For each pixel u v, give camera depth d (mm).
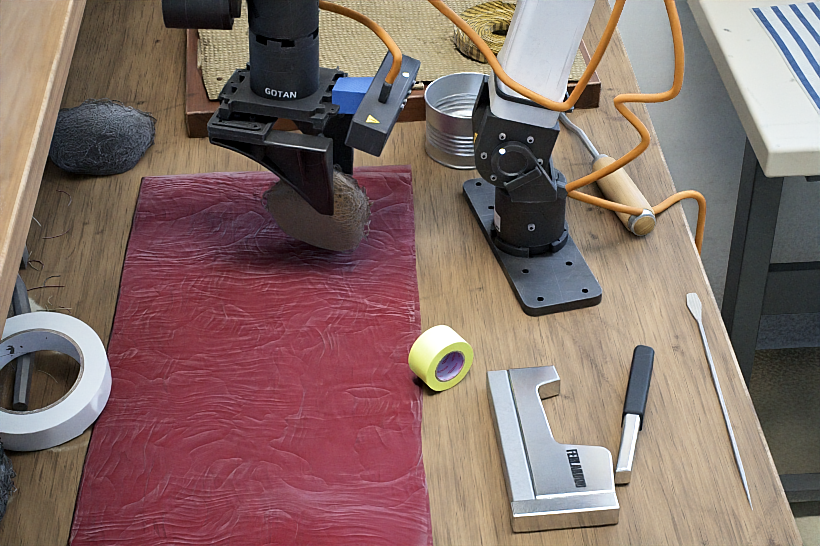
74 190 1399
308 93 1196
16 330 1161
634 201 1317
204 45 1543
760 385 2419
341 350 1202
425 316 1239
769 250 1976
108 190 1398
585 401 1152
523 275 1265
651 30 2112
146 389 1168
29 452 1118
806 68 1732
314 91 1202
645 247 1311
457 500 1071
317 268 1290
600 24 1642
